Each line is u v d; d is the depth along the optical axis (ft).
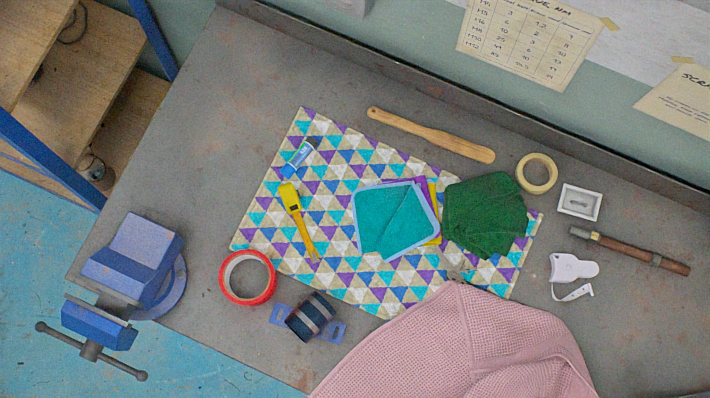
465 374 4.943
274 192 5.208
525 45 4.428
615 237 5.163
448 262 5.104
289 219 5.166
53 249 8.055
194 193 5.220
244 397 7.720
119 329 4.474
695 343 5.004
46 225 8.113
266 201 5.193
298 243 5.128
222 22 5.508
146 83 7.992
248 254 4.929
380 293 5.055
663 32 3.766
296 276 5.079
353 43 5.156
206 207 5.198
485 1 4.191
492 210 5.024
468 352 4.944
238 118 5.343
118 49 6.591
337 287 5.064
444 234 5.093
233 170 5.258
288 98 5.379
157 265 4.705
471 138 5.317
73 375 7.762
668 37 3.785
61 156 6.370
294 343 4.993
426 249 5.123
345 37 5.382
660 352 4.990
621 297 5.071
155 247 4.727
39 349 7.820
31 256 8.037
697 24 3.599
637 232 5.171
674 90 4.184
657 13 3.652
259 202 5.191
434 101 5.378
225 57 5.447
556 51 4.342
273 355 4.975
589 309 5.052
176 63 7.603
